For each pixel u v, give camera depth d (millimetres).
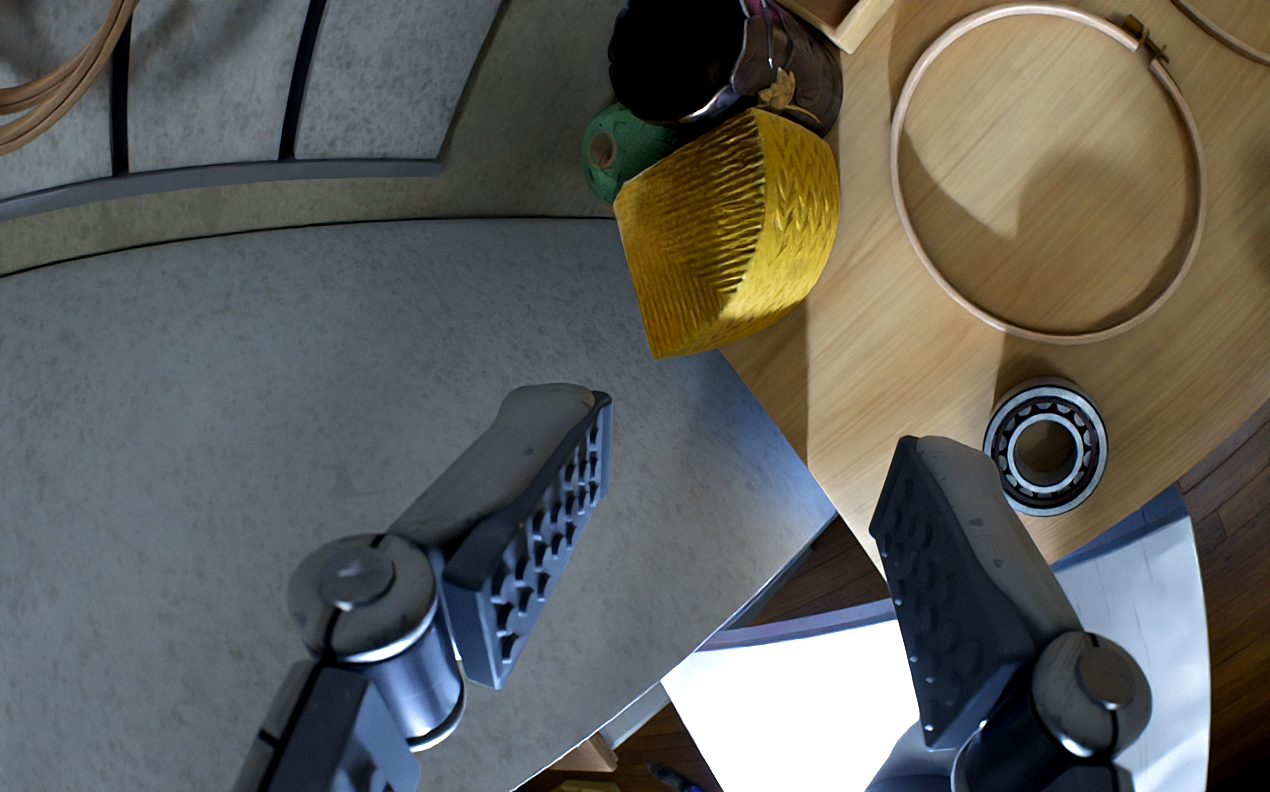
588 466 58
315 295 263
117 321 177
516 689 196
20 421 117
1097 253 190
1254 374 130
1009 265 225
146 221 202
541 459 50
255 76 180
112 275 185
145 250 206
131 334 180
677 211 245
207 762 106
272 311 241
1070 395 196
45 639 85
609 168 316
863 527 312
